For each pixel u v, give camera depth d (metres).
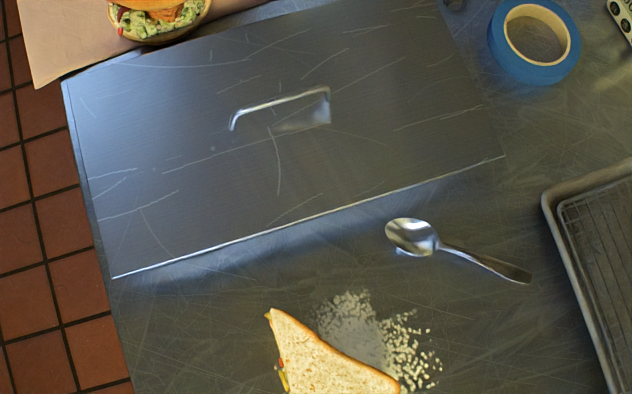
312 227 0.582
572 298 0.574
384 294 0.568
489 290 0.573
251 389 0.540
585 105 0.631
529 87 0.633
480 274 0.577
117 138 0.527
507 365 0.555
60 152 1.535
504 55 0.620
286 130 0.535
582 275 0.565
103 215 0.508
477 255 0.571
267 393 0.540
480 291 0.573
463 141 0.540
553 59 0.644
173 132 0.530
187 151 0.526
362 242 0.581
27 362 1.389
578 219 0.578
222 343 0.550
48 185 1.510
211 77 0.546
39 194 1.503
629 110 0.633
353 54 0.558
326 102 0.544
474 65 0.636
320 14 0.568
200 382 0.540
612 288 0.577
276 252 0.575
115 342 1.415
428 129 0.541
